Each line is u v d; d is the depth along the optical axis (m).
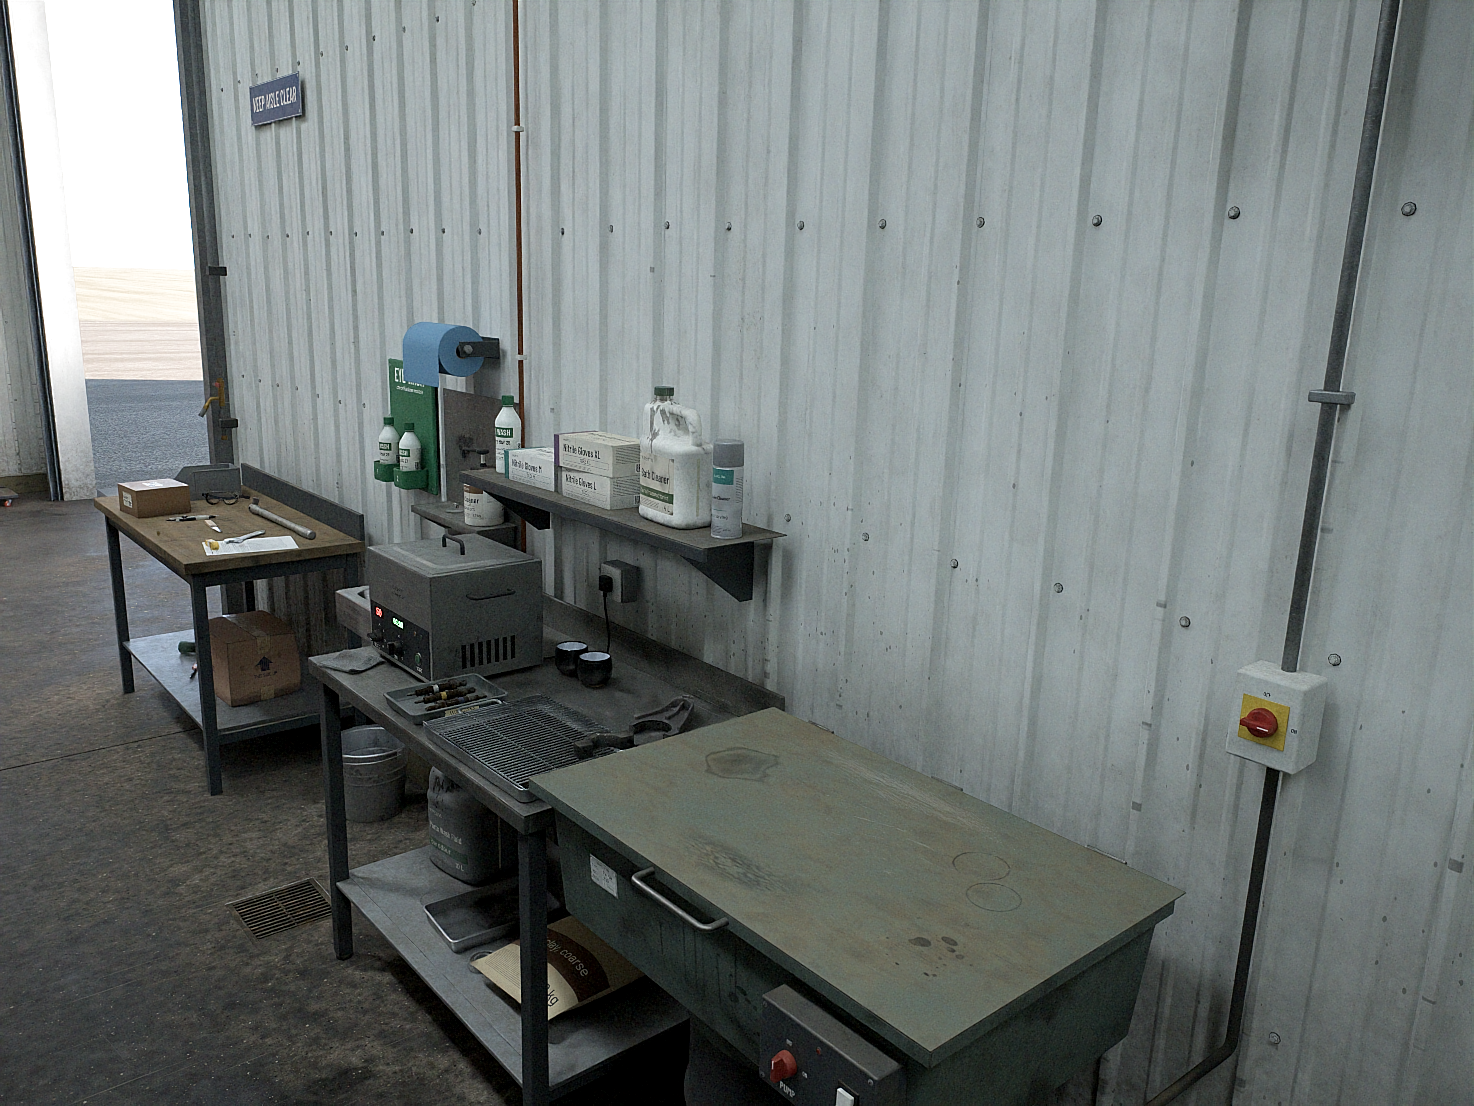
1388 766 1.564
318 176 4.170
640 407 2.807
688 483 2.405
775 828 1.874
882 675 2.288
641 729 2.502
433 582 2.627
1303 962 1.694
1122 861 1.798
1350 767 1.600
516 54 2.961
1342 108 1.500
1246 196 1.611
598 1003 2.552
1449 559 1.470
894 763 2.143
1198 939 1.822
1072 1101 2.060
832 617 2.378
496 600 2.746
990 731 2.088
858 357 2.198
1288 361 1.594
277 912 3.313
